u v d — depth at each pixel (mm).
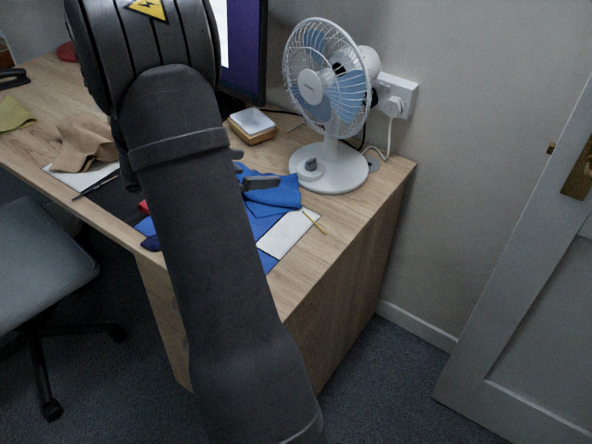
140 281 1857
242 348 349
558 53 927
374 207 1130
